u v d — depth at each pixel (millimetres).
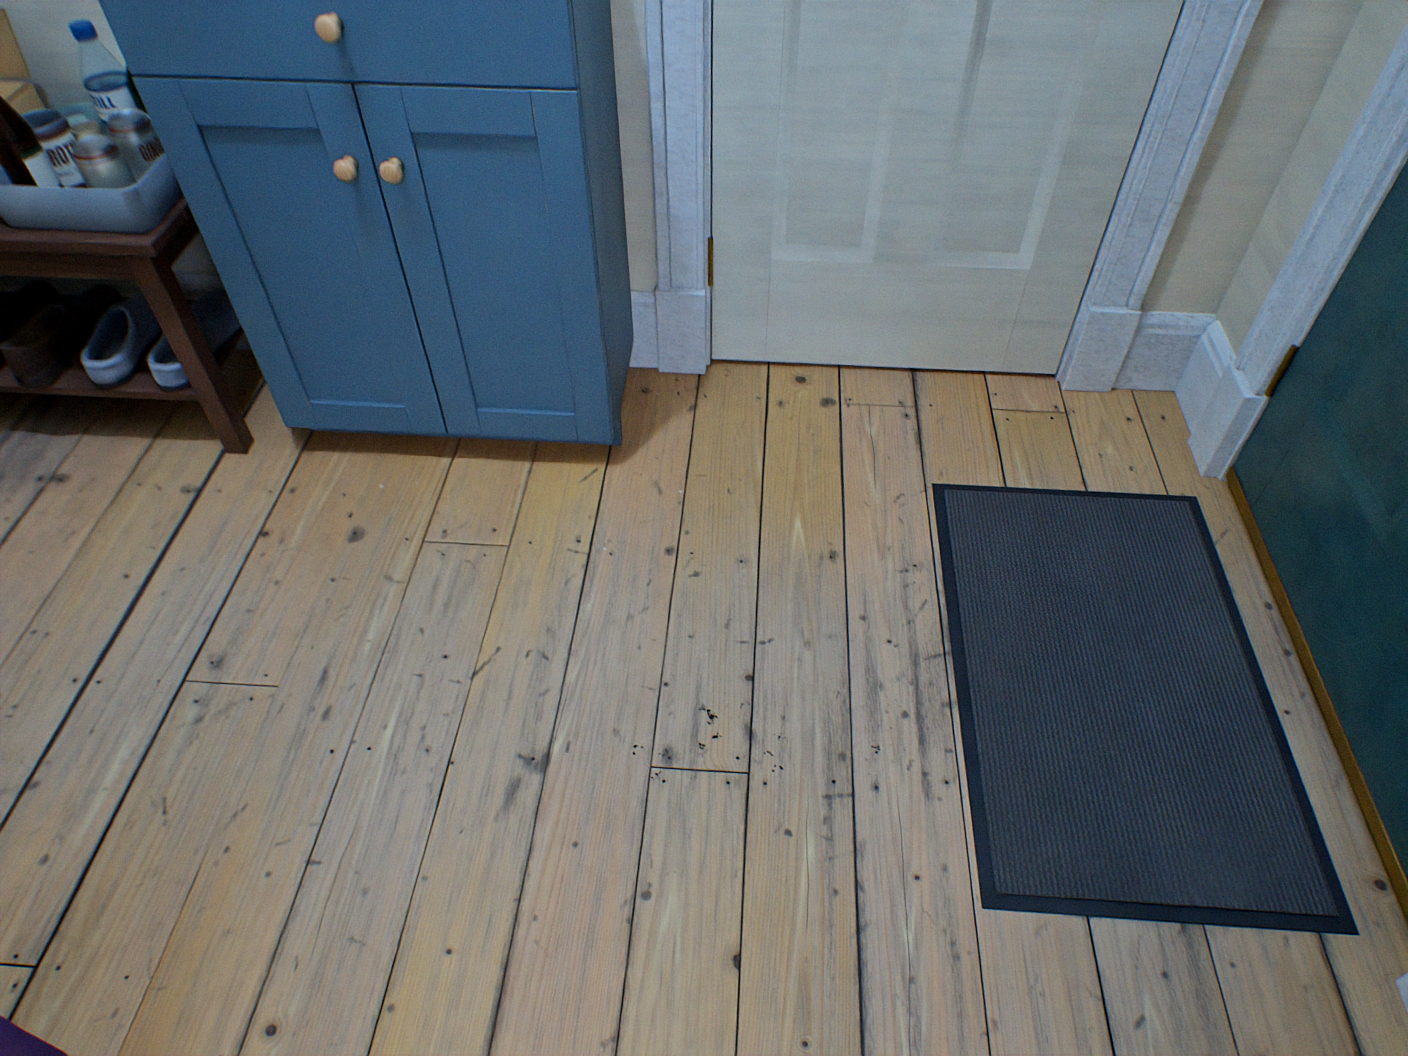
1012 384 1920
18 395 1898
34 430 1829
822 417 1854
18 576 1590
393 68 1233
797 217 1717
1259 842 1275
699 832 1293
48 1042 1121
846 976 1170
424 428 1707
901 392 1904
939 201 1665
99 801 1323
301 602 1554
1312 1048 1117
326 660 1479
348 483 1735
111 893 1238
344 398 1678
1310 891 1231
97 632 1514
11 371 1726
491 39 1197
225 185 1384
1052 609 1533
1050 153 1595
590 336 1529
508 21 1180
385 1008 1146
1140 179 1587
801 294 1825
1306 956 1186
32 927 1209
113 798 1326
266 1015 1141
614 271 1610
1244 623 1525
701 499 1707
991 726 1392
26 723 1405
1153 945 1195
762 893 1238
